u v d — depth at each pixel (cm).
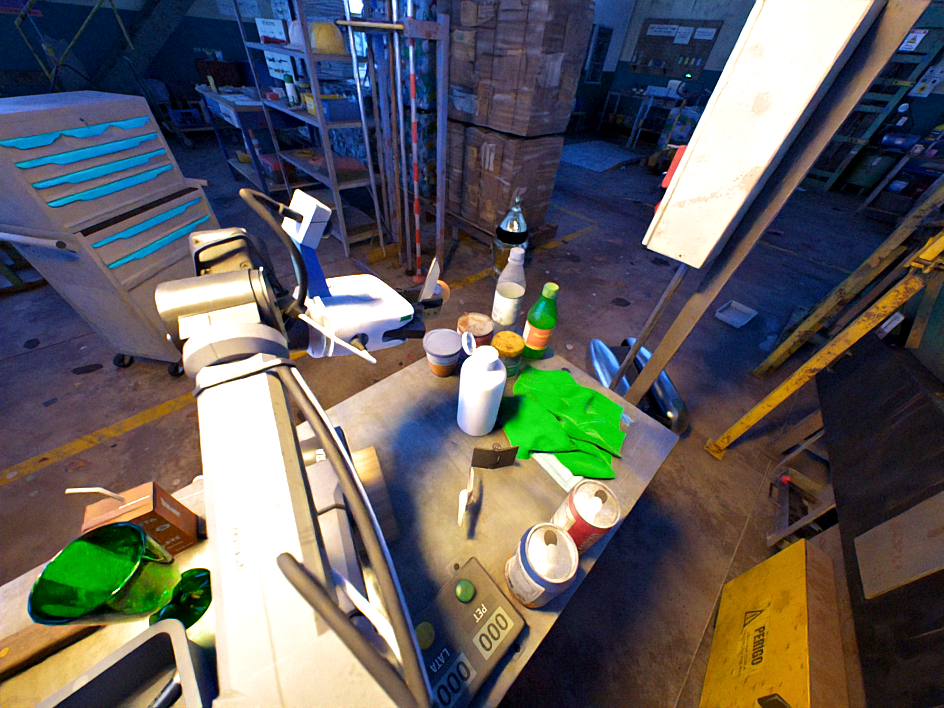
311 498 17.4
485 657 33.6
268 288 23.0
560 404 61.2
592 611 109.0
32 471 127.9
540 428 55.1
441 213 214.5
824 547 87.0
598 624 106.6
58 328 185.0
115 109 128.1
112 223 128.9
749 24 53.9
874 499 77.7
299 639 12.8
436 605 36.5
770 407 132.1
